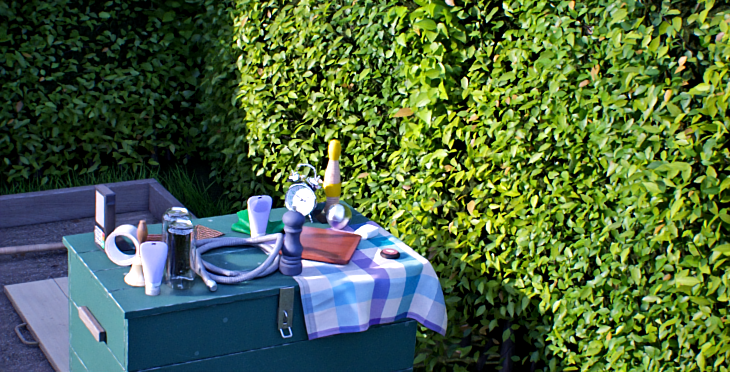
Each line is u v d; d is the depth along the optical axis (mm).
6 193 5194
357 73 4426
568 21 3224
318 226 3623
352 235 3520
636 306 3056
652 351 3002
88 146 5302
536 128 3626
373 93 4363
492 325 3703
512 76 3541
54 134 5139
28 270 4505
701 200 2952
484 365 4110
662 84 2847
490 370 4081
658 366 3024
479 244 3681
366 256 3446
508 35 3639
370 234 3555
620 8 2970
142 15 5400
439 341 3999
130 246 3384
